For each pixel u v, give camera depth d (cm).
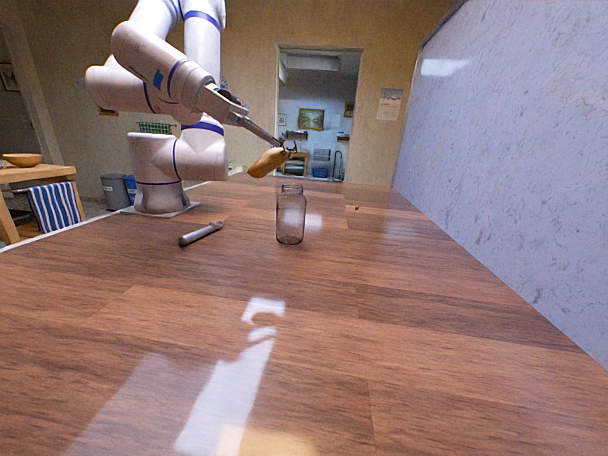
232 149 295.9
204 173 87.6
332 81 646.9
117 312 42.0
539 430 29.0
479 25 87.6
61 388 29.5
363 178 291.7
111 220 80.9
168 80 49.0
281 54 508.3
